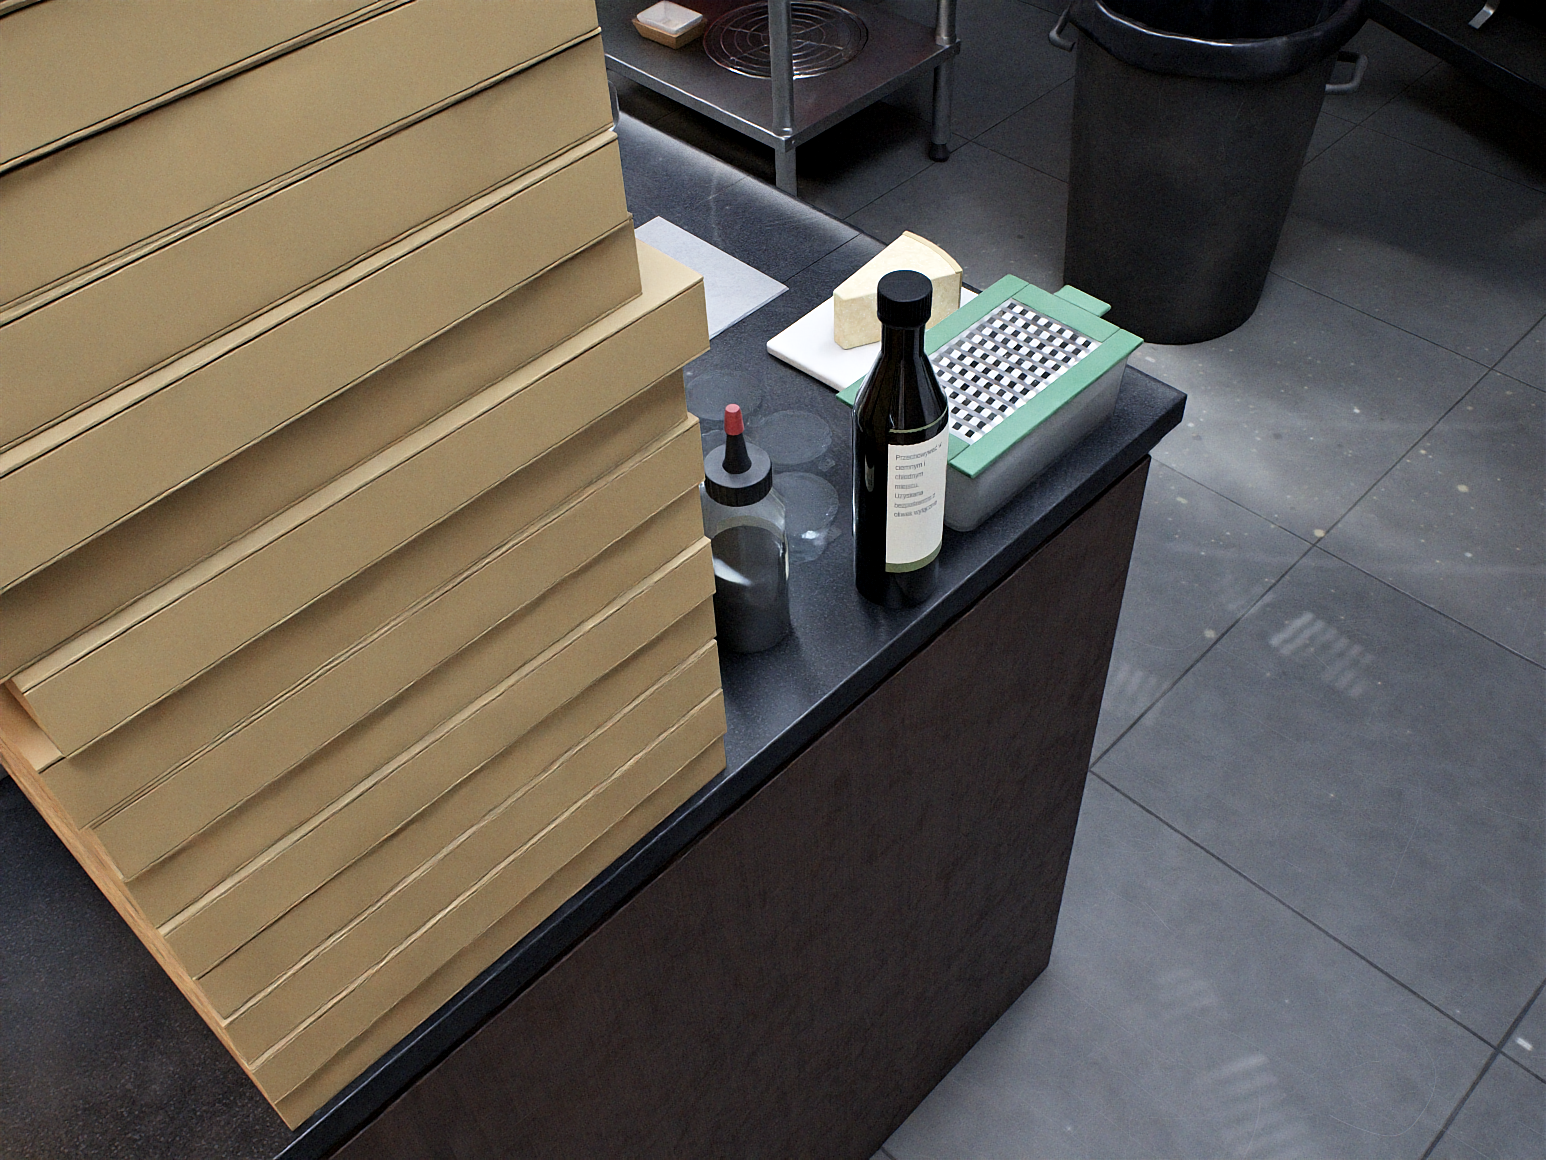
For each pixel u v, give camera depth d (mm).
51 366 459
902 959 1387
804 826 1063
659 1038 1068
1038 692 1283
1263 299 2749
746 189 1404
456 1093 888
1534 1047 1727
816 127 2756
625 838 885
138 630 528
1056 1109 1702
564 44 541
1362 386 2564
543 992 903
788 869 1082
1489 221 2890
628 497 709
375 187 515
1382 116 3180
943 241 2928
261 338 504
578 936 910
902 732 1107
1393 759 2018
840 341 1205
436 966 794
